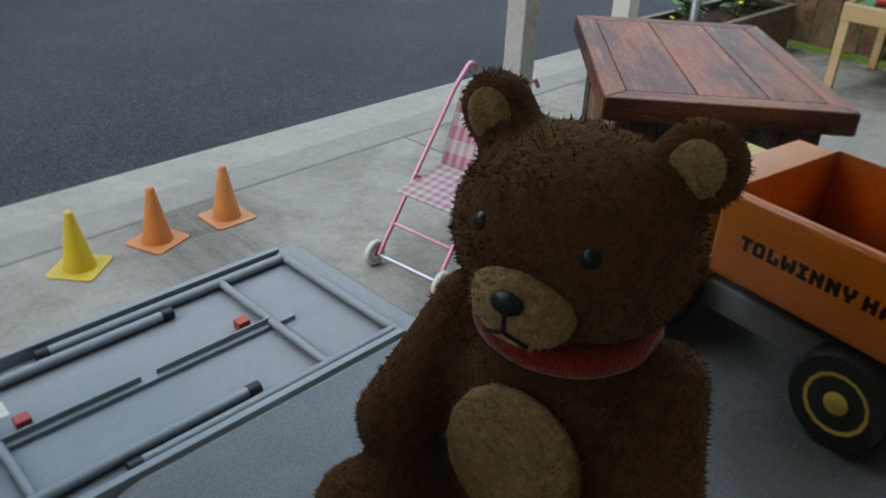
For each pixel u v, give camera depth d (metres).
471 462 0.435
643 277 0.341
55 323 1.901
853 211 0.668
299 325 1.864
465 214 0.378
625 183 0.343
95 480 1.404
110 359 1.716
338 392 0.606
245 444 0.551
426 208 2.551
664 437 0.381
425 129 3.205
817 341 0.590
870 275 0.505
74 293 2.022
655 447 0.381
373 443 0.460
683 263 0.349
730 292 0.648
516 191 0.354
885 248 0.653
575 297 0.346
